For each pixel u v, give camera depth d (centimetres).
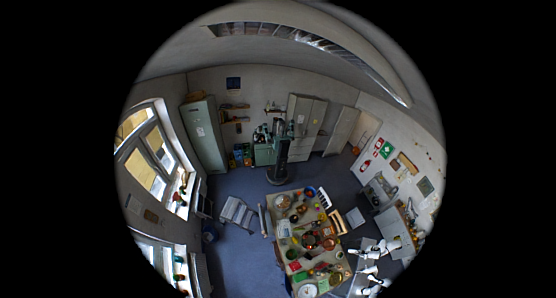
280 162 216.9
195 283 53.9
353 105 279.5
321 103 209.7
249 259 140.1
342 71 92.5
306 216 150.3
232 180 264.6
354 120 291.7
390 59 16.6
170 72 65.7
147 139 72.8
